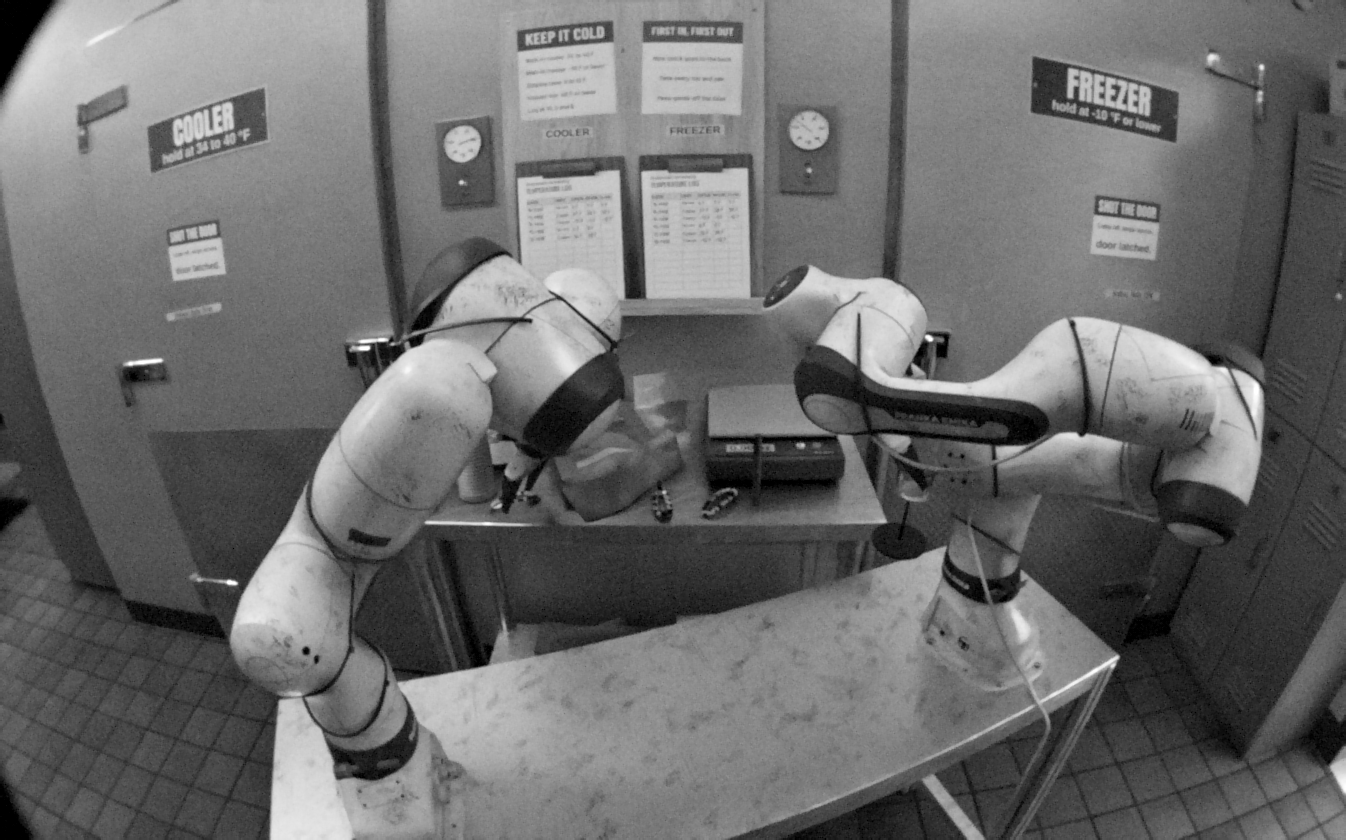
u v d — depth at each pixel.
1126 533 1.754
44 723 1.438
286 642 0.501
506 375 0.555
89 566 2.071
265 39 1.137
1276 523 1.453
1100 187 1.321
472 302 0.549
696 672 0.973
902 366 0.694
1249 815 1.289
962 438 0.634
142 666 1.812
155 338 1.455
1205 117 1.216
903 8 1.202
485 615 1.915
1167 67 1.171
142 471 1.700
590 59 1.249
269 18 1.115
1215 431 0.534
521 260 1.410
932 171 1.325
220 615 1.904
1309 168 1.192
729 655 1.004
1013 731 0.890
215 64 1.147
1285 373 1.412
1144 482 0.675
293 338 1.475
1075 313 1.462
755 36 1.232
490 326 0.549
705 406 1.431
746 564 1.828
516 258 1.442
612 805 0.763
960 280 1.433
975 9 1.157
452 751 0.823
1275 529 1.455
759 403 1.392
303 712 0.849
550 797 0.769
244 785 1.487
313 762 0.771
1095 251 1.390
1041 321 1.473
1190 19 1.105
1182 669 1.863
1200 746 1.561
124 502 1.757
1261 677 1.436
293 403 1.554
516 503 1.213
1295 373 1.368
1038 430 0.585
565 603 1.890
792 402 1.396
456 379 0.512
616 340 0.704
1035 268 1.416
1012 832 1.163
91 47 1.052
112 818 1.231
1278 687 1.351
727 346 1.553
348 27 1.150
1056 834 1.413
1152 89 1.199
